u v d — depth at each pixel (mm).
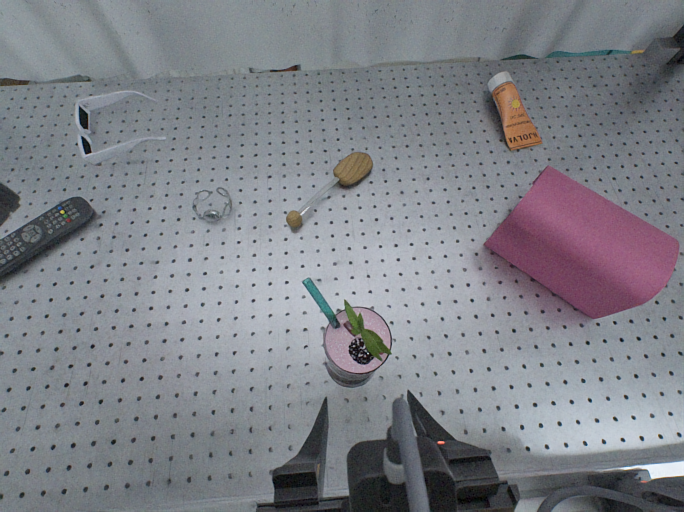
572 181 496
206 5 621
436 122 679
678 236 581
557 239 458
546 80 726
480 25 692
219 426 464
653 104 700
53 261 558
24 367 493
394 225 587
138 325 518
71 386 484
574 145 657
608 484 400
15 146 651
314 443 260
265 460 449
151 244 571
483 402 478
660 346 509
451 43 718
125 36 645
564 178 496
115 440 465
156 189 614
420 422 277
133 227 583
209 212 564
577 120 682
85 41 654
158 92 707
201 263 558
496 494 229
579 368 496
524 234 485
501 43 716
